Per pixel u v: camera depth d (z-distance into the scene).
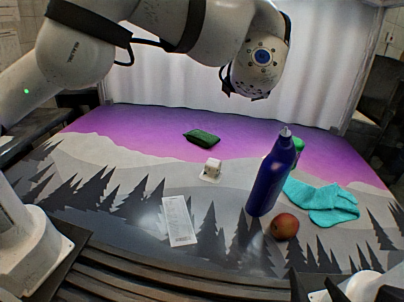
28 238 0.235
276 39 0.210
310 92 0.807
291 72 0.785
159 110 0.993
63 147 0.683
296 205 0.458
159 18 0.151
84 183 0.520
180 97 1.014
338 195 0.456
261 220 0.424
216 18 0.159
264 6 0.177
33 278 0.229
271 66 0.214
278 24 0.198
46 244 0.254
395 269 0.129
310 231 0.387
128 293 0.261
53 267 0.266
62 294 0.240
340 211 0.419
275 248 0.360
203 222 0.424
